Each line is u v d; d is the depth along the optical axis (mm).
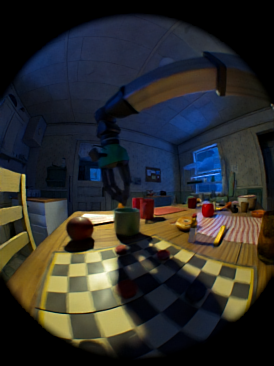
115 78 913
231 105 826
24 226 187
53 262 95
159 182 2766
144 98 154
